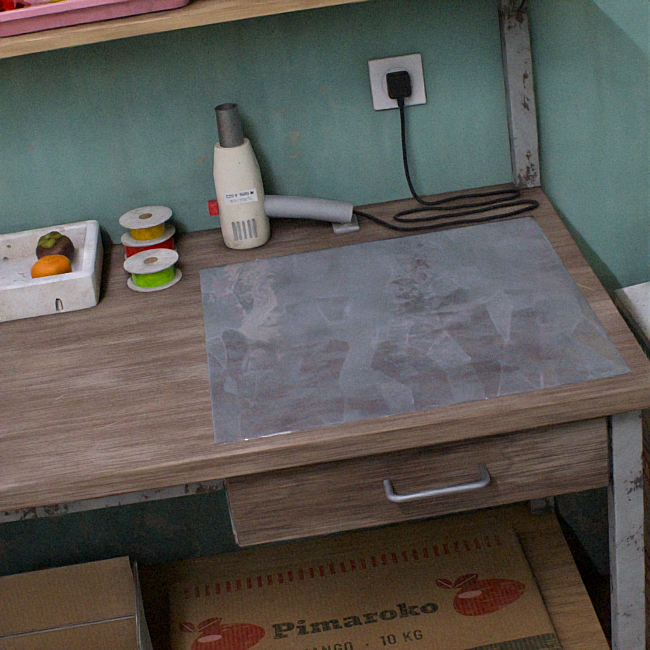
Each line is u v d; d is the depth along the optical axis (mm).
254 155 2242
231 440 1775
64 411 1891
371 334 1974
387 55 2277
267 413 1822
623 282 2494
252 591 2459
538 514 2602
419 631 2311
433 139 2346
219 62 2255
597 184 2408
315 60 2269
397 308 2033
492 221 2256
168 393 1900
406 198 2380
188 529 2629
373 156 2349
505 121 2344
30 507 1756
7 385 1975
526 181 2348
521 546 2524
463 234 2226
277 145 2325
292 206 2274
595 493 2683
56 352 2045
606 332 1895
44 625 2258
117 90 2259
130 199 2341
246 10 1979
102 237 2365
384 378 1863
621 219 2441
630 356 1832
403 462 1811
